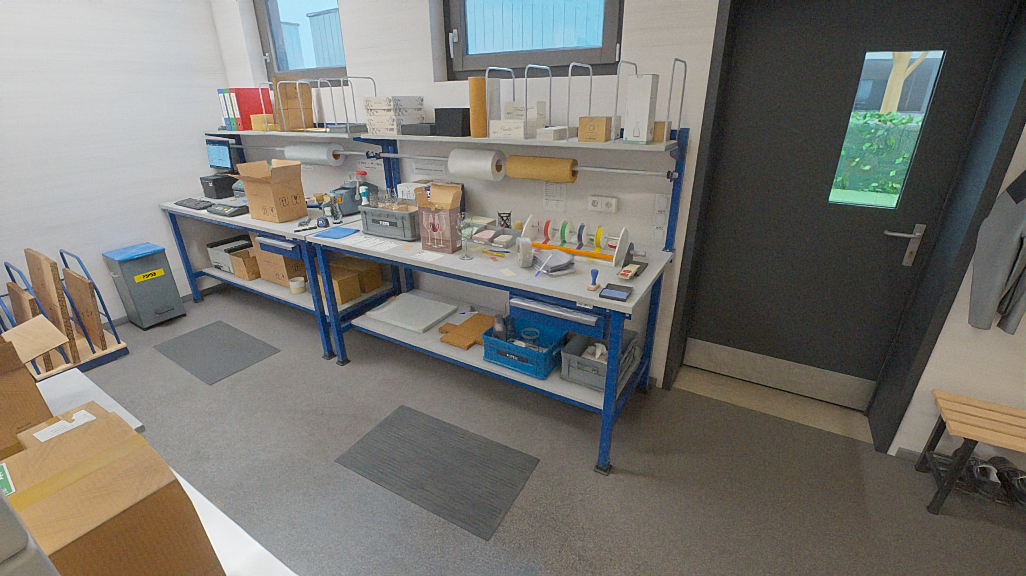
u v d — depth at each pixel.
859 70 1.903
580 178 2.447
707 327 2.689
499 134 2.239
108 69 3.093
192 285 3.806
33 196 2.884
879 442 2.109
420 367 2.887
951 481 1.714
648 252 2.242
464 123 2.369
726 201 2.385
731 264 2.487
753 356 2.604
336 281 3.070
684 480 2.000
